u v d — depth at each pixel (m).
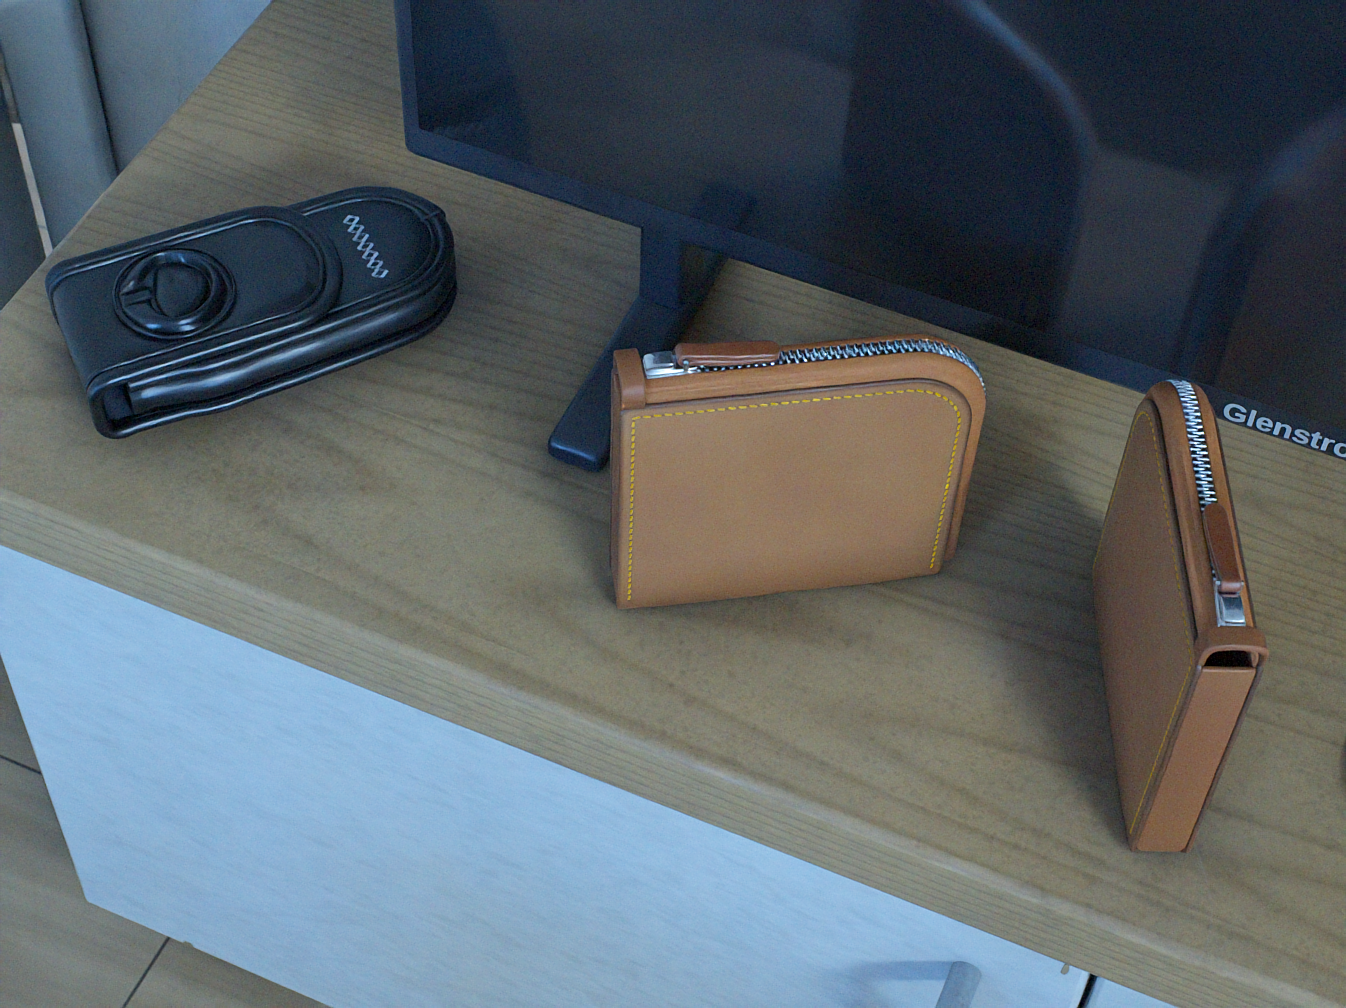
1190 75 0.732
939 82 0.777
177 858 1.106
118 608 0.942
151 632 0.945
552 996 1.042
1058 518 0.875
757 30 0.793
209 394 0.877
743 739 0.807
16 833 1.287
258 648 0.917
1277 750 0.811
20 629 0.994
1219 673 0.695
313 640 0.847
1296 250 0.766
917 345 0.763
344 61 1.031
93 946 1.244
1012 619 0.844
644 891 0.931
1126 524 0.789
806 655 0.831
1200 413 0.747
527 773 0.900
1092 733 0.813
